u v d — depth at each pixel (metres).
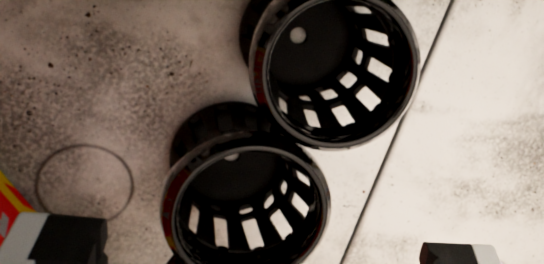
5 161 0.532
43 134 0.534
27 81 0.517
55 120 0.533
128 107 0.547
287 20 0.456
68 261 0.136
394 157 0.638
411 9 0.592
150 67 0.541
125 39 0.528
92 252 0.141
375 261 0.673
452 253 0.160
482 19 0.617
